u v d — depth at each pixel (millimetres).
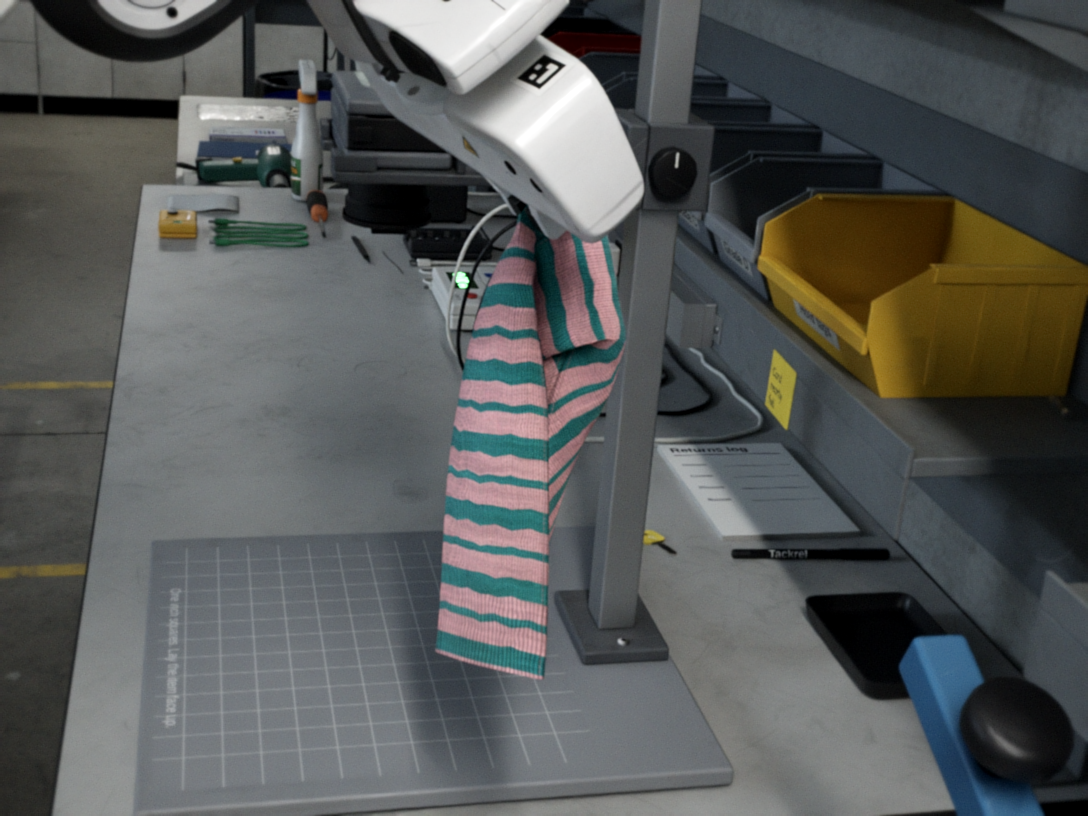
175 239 2203
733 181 1376
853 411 1051
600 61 1968
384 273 2118
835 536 1406
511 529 793
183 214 2256
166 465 1449
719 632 1220
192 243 2190
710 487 1480
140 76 7509
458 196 2390
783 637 1220
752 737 1080
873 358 1063
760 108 1672
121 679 1091
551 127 631
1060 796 1040
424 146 939
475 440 799
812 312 1144
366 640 1132
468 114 647
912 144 1361
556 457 811
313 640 1127
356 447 1524
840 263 1271
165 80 7542
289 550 1261
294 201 2473
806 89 1598
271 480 1434
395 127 931
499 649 806
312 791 953
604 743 1027
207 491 1401
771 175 1382
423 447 1537
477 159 719
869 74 1461
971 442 1008
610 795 1002
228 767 970
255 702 1043
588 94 635
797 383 1149
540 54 652
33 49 7353
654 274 1047
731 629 1226
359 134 925
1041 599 818
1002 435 1024
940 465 978
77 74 7441
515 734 1029
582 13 2480
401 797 960
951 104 1302
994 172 1222
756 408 1716
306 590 1198
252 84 5999
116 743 1017
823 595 1252
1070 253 1117
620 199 660
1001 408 1075
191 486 1408
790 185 1390
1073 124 1122
